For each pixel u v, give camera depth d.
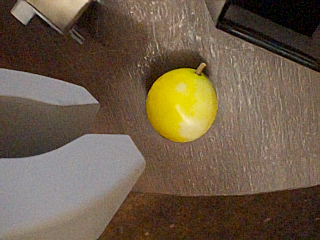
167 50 0.247
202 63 0.226
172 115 0.220
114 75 0.257
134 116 0.271
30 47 0.250
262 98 0.261
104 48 0.248
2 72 0.146
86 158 0.136
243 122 0.270
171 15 0.237
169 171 0.292
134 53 0.249
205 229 1.539
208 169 0.289
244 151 0.281
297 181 0.292
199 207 1.487
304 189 1.429
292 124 0.269
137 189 0.301
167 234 1.559
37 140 0.162
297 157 0.282
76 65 0.254
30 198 0.109
